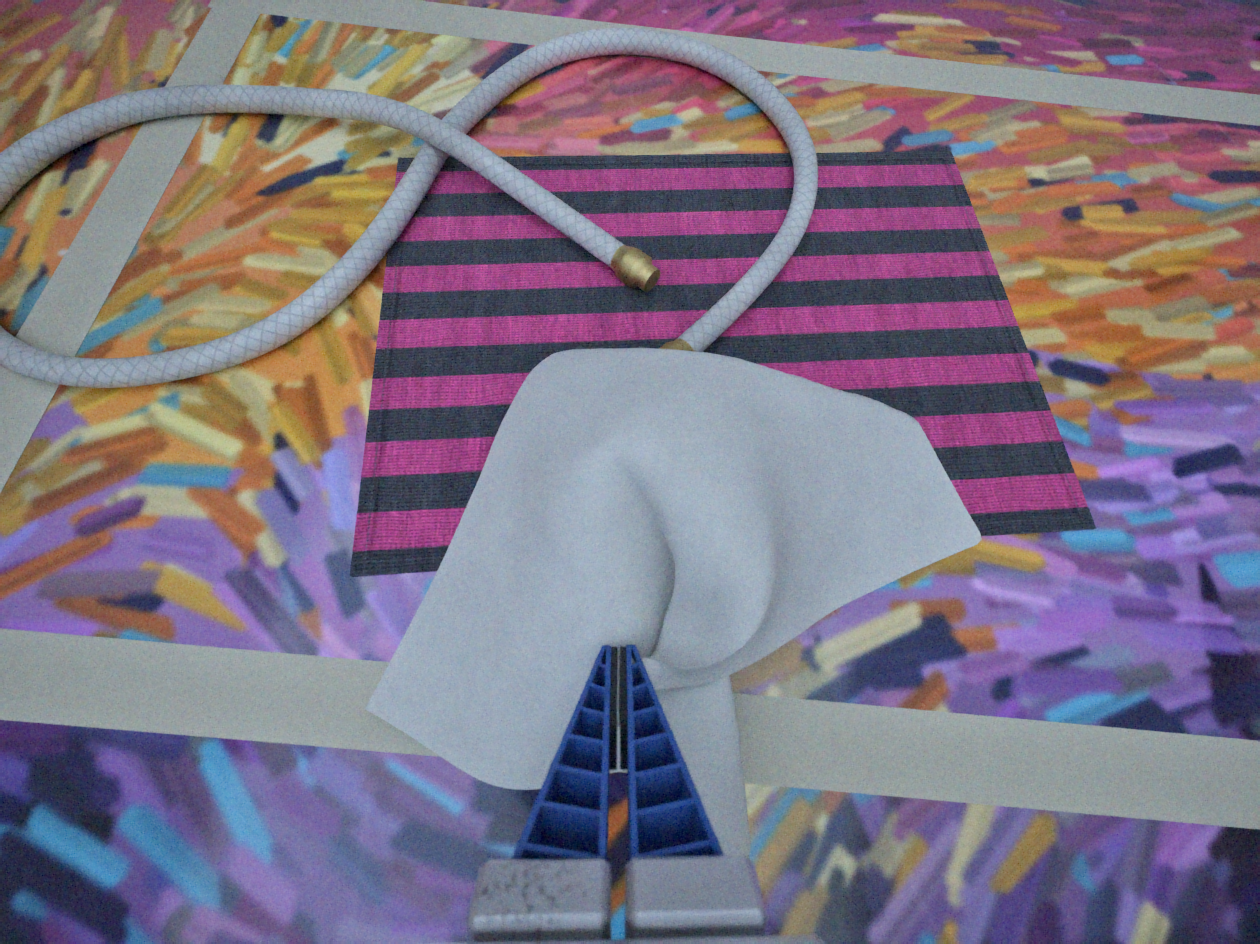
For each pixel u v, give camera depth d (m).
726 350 0.273
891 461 0.242
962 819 0.205
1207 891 0.201
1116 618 0.235
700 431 0.174
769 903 0.193
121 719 0.204
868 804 0.205
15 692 0.206
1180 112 0.358
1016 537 0.247
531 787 0.183
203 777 0.199
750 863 0.098
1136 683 0.226
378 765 0.203
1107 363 0.284
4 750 0.199
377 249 0.273
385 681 0.211
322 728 0.206
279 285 0.277
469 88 0.336
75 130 0.295
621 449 0.170
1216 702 0.225
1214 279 0.308
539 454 0.199
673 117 0.335
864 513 0.234
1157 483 0.260
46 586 0.220
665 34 0.341
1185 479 0.261
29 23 0.338
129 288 0.272
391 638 0.219
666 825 0.113
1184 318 0.297
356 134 0.317
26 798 0.194
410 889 0.190
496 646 0.192
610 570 0.173
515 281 0.282
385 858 0.192
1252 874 0.203
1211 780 0.214
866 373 0.272
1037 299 0.297
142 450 0.242
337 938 0.184
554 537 0.178
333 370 0.261
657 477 0.167
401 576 0.228
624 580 0.174
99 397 0.250
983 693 0.222
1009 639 0.230
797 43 0.366
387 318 0.270
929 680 0.223
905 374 0.273
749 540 0.161
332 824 0.195
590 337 0.272
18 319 0.263
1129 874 0.201
